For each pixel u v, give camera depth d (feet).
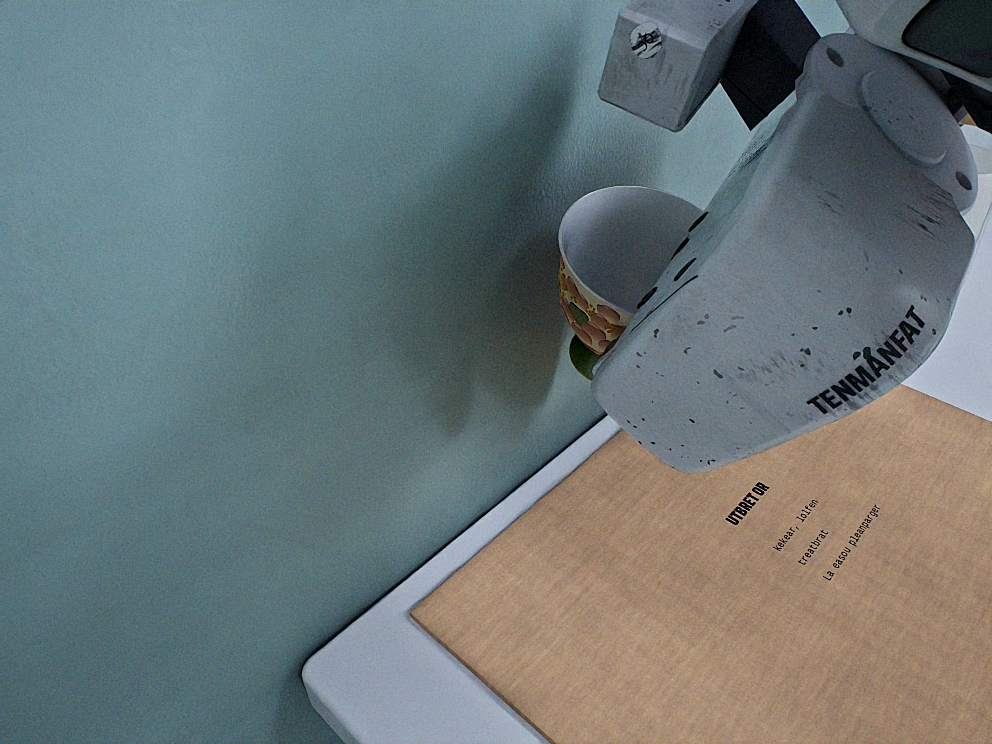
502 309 1.023
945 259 0.554
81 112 0.536
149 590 0.775
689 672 0.980
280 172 0.677
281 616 0.955
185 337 0.678
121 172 0.575
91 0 0.511
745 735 0.915
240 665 0.937
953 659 0.989
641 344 0.570
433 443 1.039
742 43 0.659
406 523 1.075
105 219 0.581
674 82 0.606
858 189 0.539
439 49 0.750
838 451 1.292
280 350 0.766
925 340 0.509
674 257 0.752
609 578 1.096
